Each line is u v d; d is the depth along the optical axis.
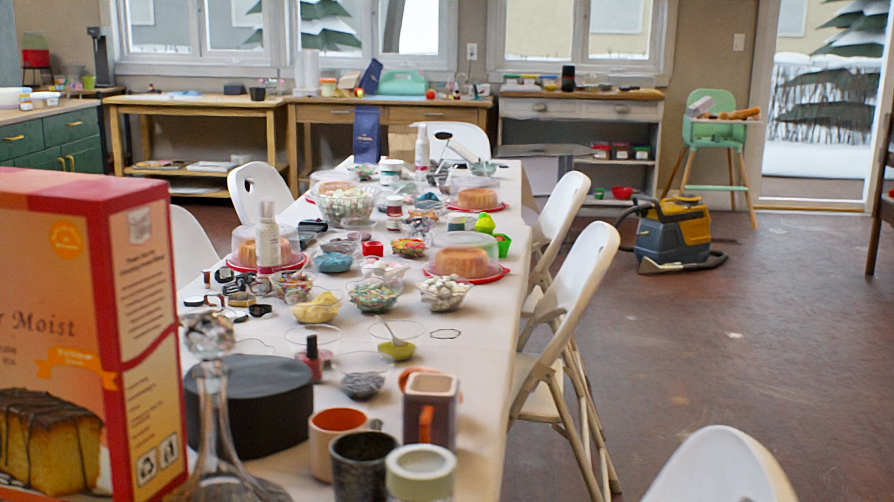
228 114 5.987
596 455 2.804
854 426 3.035
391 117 5.880
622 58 6.336
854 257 5.202
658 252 4.805
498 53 6.365
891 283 4.698
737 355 3.657
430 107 5.842
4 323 1.056
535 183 5.031
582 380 2.849
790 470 2.731
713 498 1.152
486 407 1.423
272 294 1.972
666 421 3.049
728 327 3.987
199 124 6.573
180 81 6.499
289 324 1.785
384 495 1.084
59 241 0.998
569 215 2.715
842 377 3.450
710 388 3.326
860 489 2.627
